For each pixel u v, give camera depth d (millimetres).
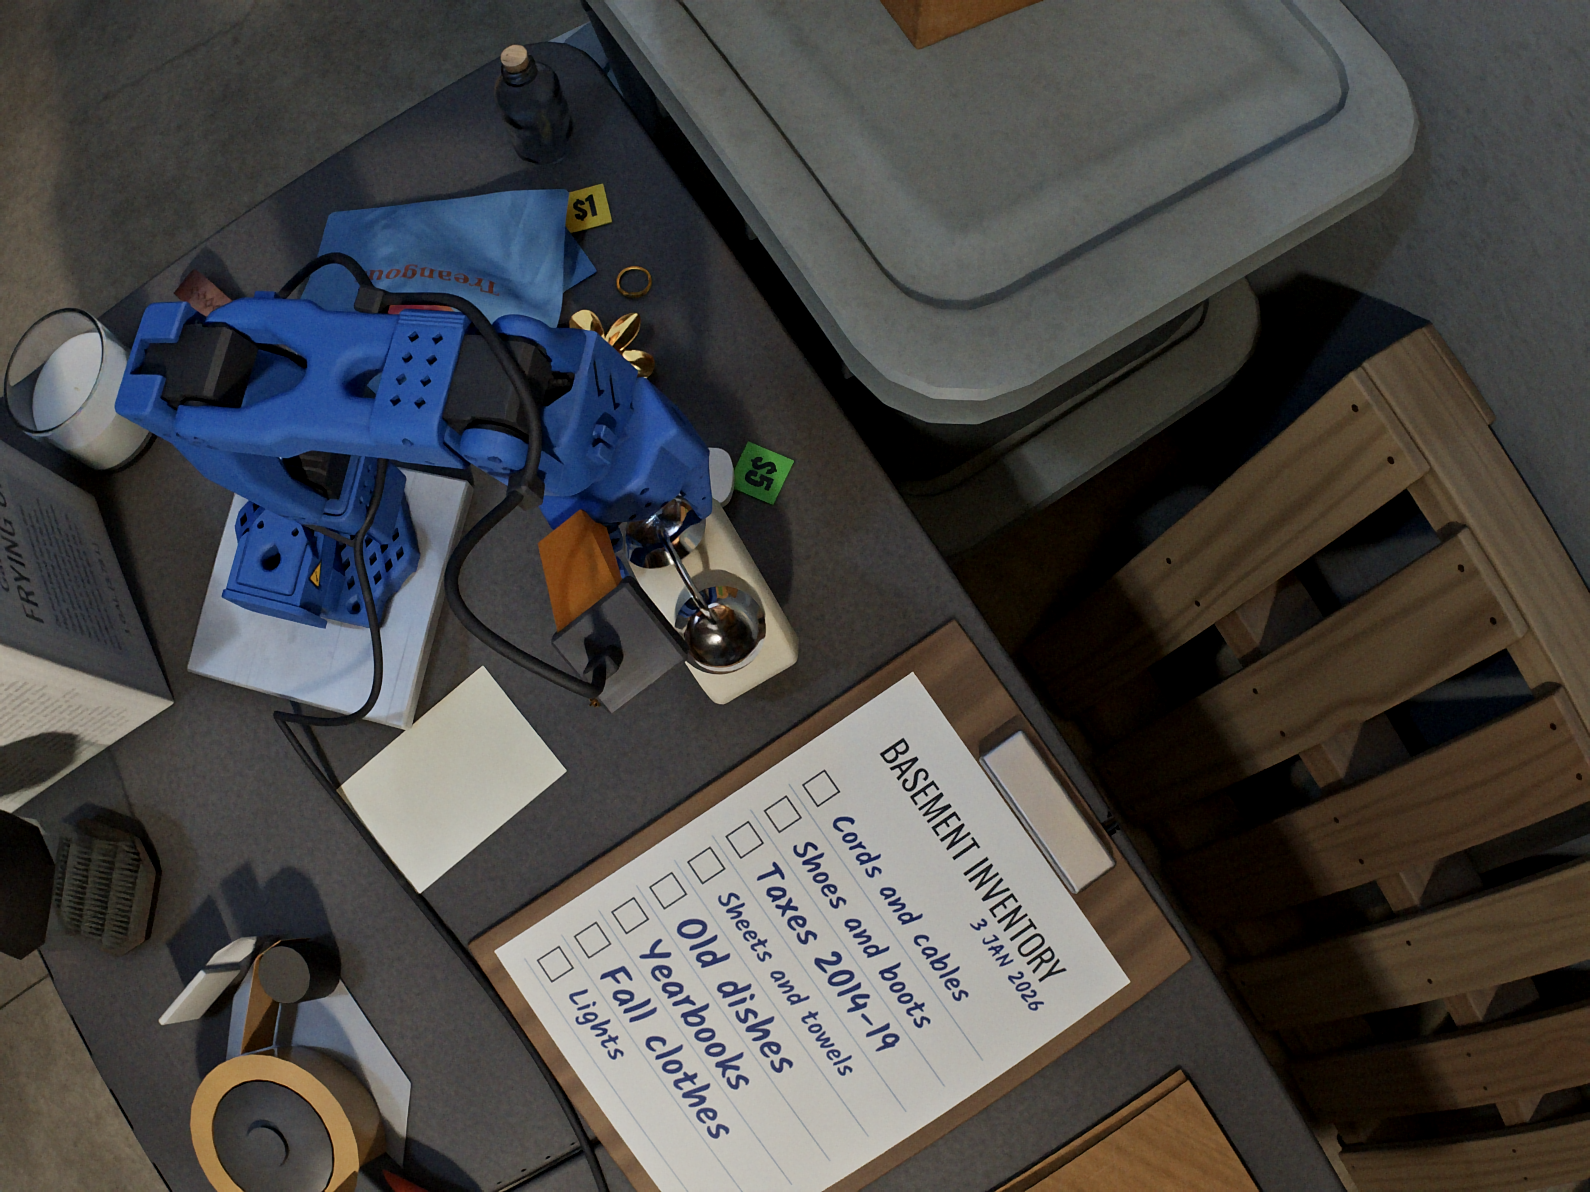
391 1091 681
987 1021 681
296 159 1577
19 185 1595
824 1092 676
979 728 713
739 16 748
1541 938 898
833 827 704
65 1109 1337
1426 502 866
